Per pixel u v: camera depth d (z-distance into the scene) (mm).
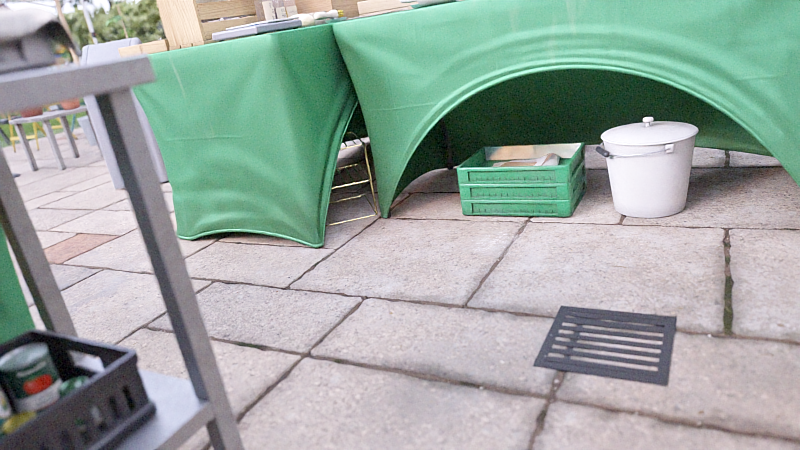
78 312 1869
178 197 2308
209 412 954
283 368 1362
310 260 1969
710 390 1063
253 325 1591
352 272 1819
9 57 738
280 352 1434
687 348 1190
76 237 2700
